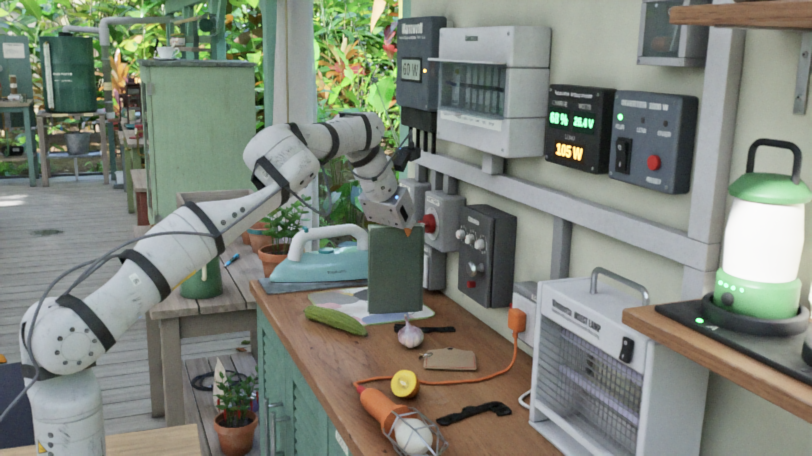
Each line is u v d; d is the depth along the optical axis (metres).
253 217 1.173
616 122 1.184
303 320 1.726
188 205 1.134
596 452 1.091
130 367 3.616
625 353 1.001
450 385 1.409
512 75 1.382
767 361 0.771
